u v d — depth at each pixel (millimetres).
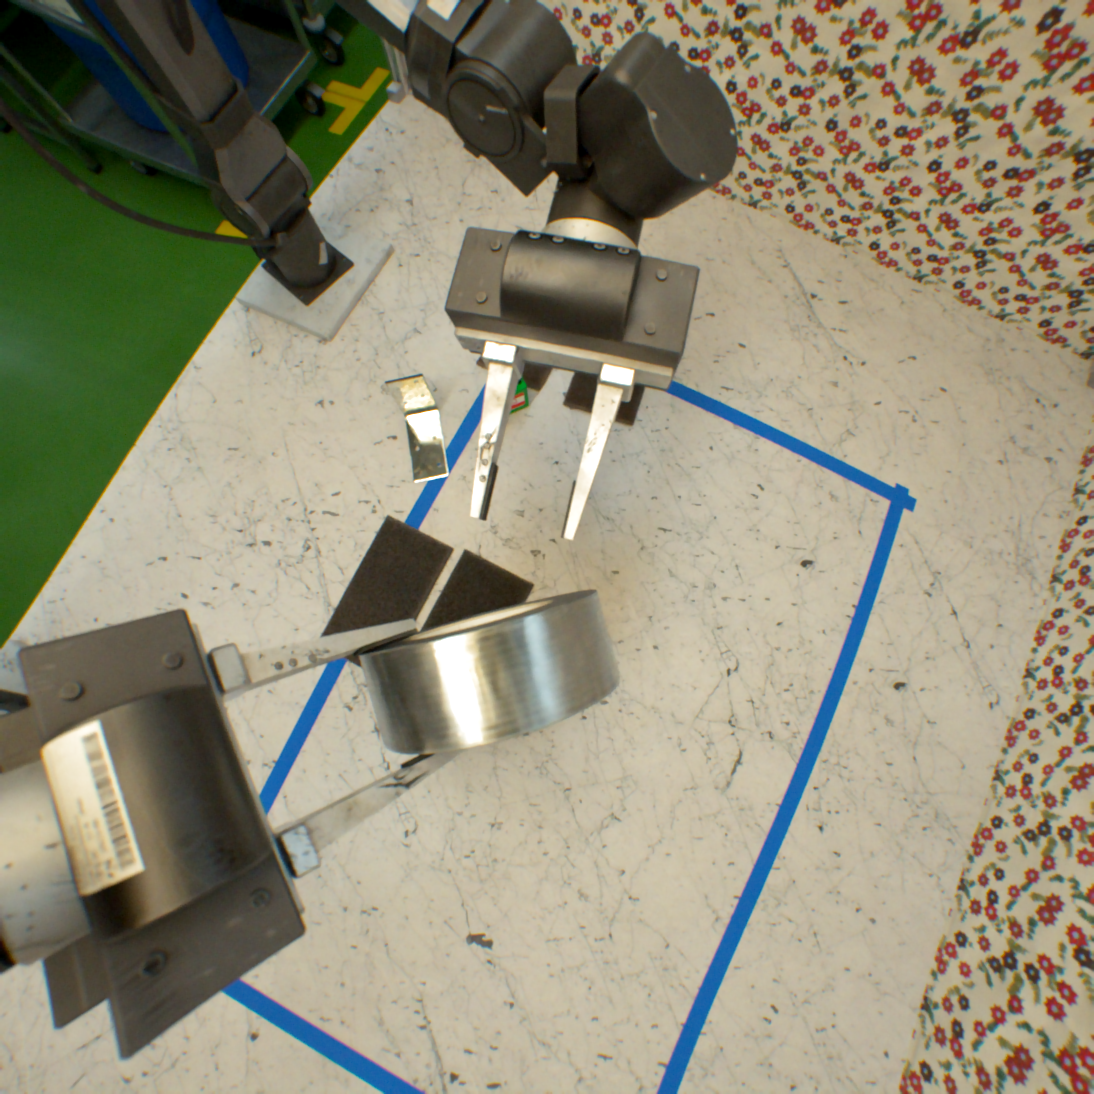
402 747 249
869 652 537
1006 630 540
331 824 211
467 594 547
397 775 238
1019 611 545
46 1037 465
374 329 618
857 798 507
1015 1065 384
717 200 658
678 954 478
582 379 595
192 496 577
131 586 556
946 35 421
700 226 648
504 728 234
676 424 590
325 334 602
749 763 516
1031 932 409
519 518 569
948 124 471
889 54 446
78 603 552
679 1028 464
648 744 521
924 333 617
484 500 302
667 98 229
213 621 548
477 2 241
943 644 538
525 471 580
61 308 1444
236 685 208
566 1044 461
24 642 543
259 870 173
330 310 609
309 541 565
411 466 582
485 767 517
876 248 621
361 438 589
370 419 594
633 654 540
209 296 1445
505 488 576
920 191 534
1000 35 409
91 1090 457
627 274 252
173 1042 463
